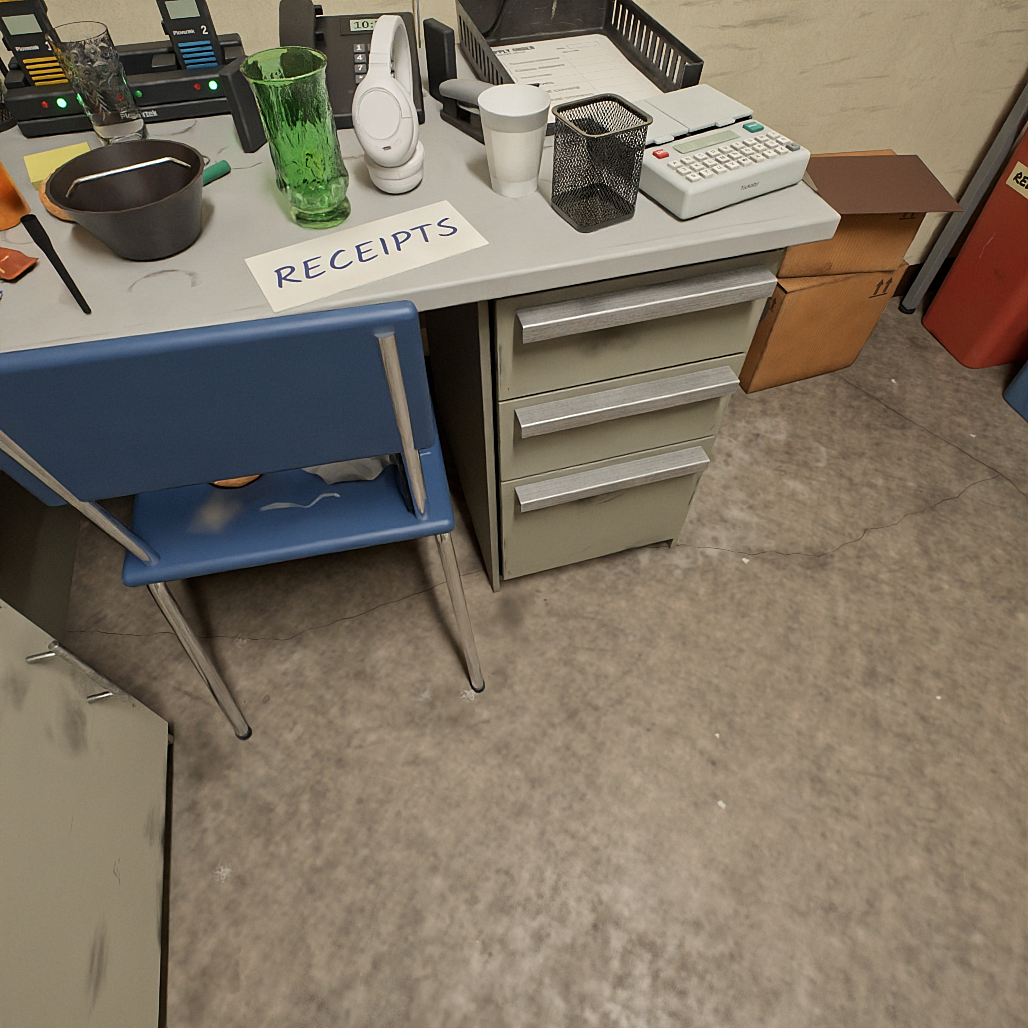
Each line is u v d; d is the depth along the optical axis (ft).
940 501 4.670
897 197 4.194
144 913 2.852
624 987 3.010
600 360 2.758
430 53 2.852
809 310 4.770
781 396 5.322
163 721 3.472
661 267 2.336
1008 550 4.417
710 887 3.246
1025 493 4.707
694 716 3.759
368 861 3.327
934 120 4.726
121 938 2.639
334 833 3.406
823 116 4.461
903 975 3.028
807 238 2.415
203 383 1.773
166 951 3.106
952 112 4.715
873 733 3.693
